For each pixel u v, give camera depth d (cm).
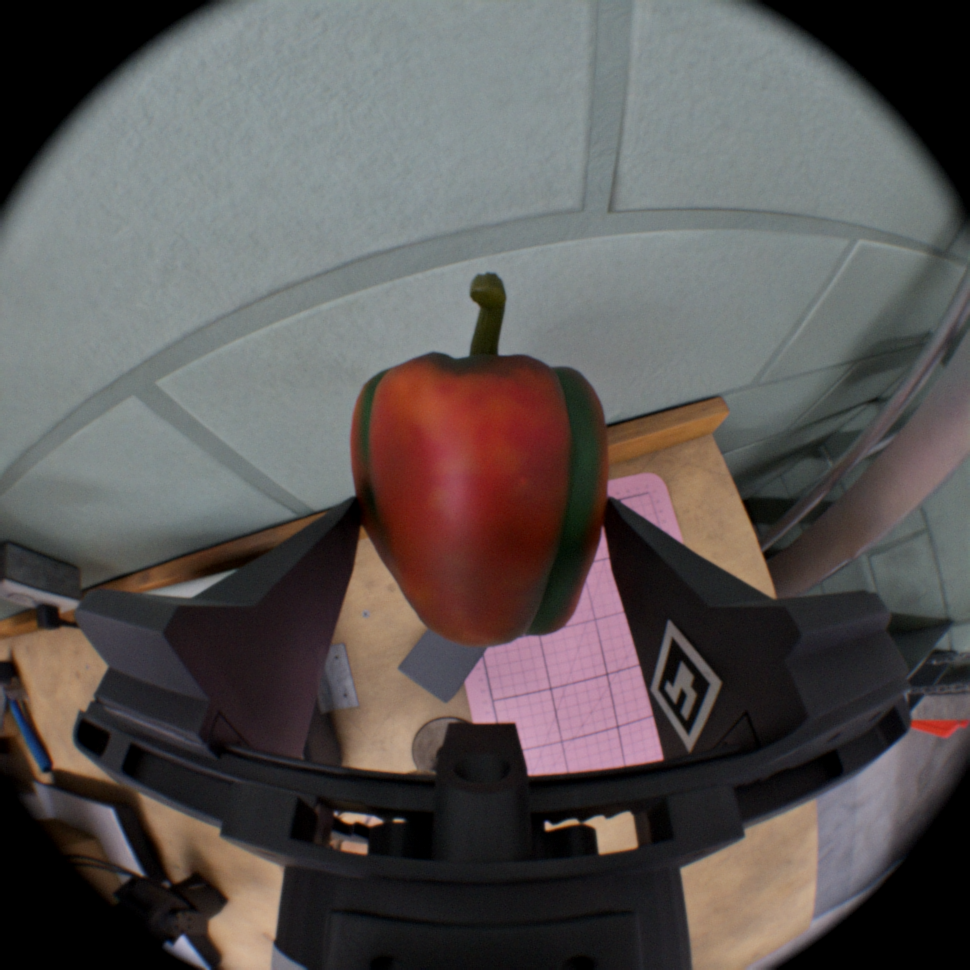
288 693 8.3
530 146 11.8
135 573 34.6
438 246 15.5
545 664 34.7
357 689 35.0
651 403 35.2
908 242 17.3
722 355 30.2
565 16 6.5
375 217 13.2
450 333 20.8
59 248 7.2
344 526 11.2
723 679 6.6
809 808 26.2
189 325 14.1
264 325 16.2
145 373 15.2
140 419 17.5
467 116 10.1
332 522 10.7
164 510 26.6
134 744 5.0
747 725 5.6
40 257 6.8
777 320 26.7
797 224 16.8
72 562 27.8
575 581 12.1
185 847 27.7
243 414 20.9
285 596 8.3
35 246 6.3
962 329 31.4
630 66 8.5
